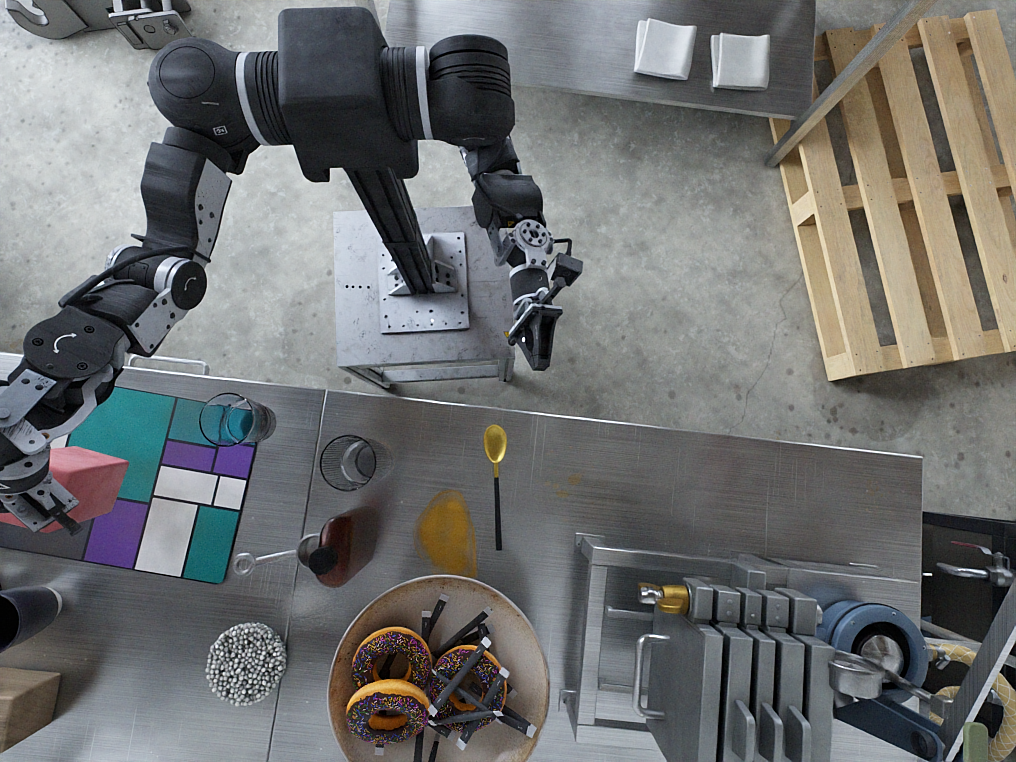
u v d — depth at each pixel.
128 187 1.810
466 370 1.632
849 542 0.870
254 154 1.838
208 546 0.836
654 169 1.877
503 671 0.671
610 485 0.869
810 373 1.808
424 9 1.682
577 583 0.849
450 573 0.845
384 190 0.804
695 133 1.899
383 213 0.863
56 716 0.803
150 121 1.840
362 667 0.674
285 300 1.781
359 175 0.761
